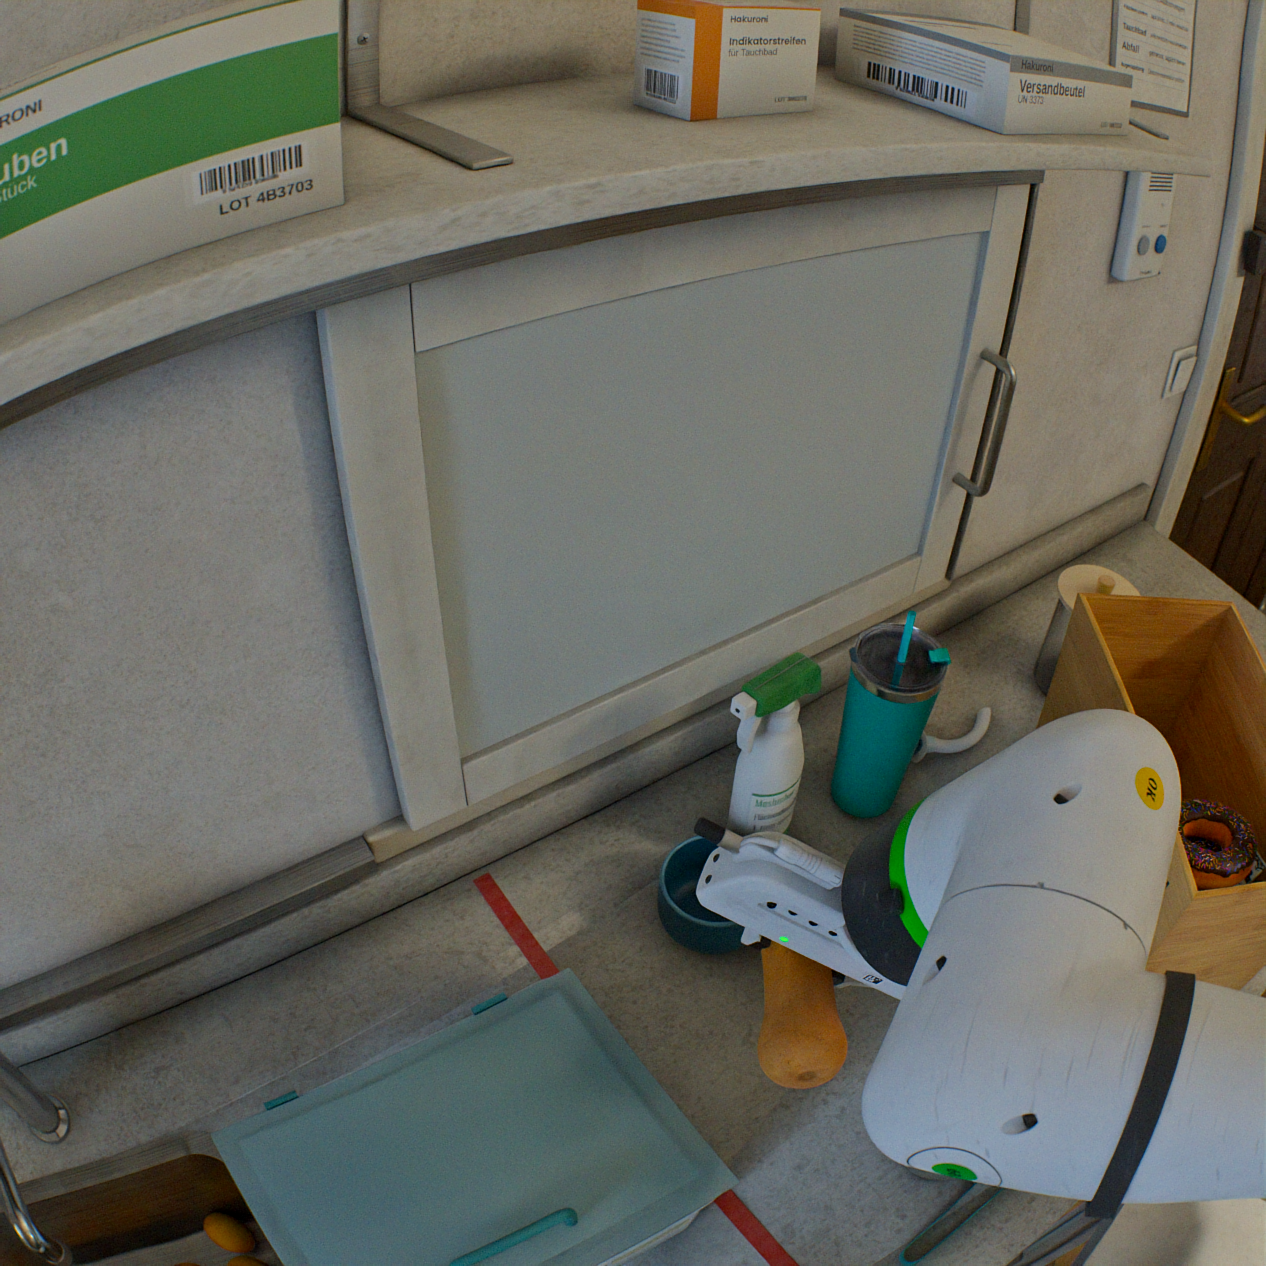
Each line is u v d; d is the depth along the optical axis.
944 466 1.029
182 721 0.696
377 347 0.591
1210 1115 0.292
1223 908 0.620
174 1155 0.717
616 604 0.875
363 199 0.380
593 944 0.923
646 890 0.970
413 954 0.904
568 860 0.992
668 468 0.814
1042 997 0.351
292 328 0.576
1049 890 0.384
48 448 0.516
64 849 0.687
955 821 0.474
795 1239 0.709
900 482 1.015
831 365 0.851
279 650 0.715
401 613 0.730
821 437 0.900
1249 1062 0.297
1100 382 1.183
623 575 0.858
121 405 0.533
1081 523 1.344
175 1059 0.793
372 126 0.480
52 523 0.545
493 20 0.515
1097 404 1.211
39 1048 0.750
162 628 0.642
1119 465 1.355
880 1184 0.746
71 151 0.285
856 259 0.790
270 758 0.769
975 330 0.923
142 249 0.334
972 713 1.154
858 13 0.566
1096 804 0.408
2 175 0.270
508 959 0.907
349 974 0.883
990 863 0.412
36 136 0.269
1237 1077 0.295
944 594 1.215
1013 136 0.540
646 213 0.632
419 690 0.786
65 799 0.664
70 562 0.569
